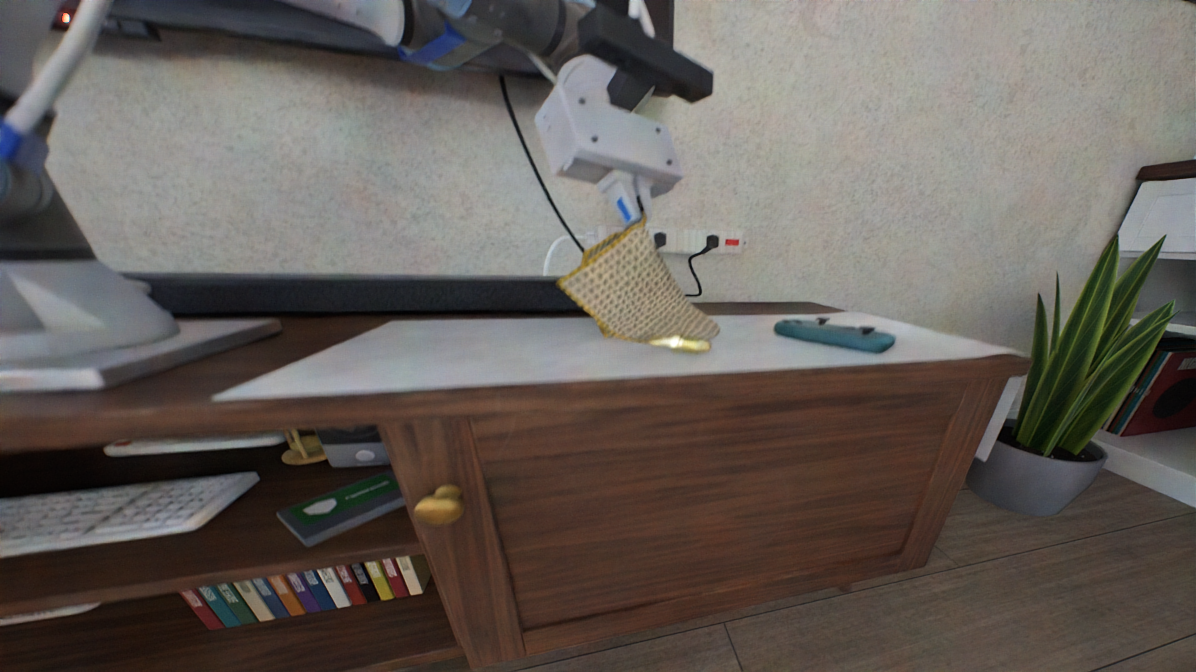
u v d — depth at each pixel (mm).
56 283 282
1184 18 784
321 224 573
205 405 242
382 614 465
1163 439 1072
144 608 463
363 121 537
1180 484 946
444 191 594
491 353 370
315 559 349
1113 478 1037
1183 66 831
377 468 487
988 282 951
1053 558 754
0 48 199
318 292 482
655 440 353
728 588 481
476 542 351
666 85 364
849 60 660
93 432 231
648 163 391
